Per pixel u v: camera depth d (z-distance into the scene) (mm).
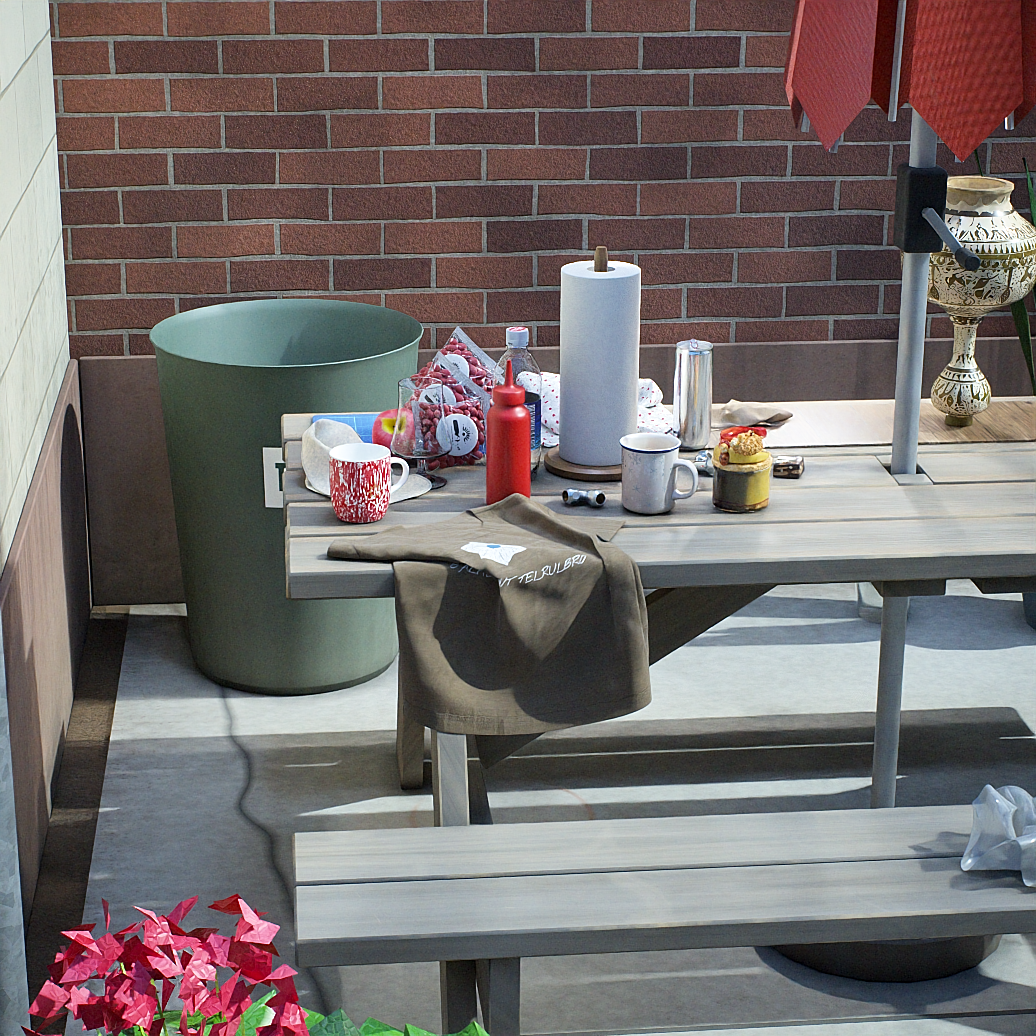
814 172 4792
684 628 3418
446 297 4798
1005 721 4366
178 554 4900
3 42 3754
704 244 4818
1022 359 4953
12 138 3843
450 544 3019
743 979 3455
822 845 2936
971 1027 3330
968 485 3316
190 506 4395
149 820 3952
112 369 4756
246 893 3705
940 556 3040
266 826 3932
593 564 2993
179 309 4748
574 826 2984
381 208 4723
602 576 2996
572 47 4657
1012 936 3583
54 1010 2205
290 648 4419
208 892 3707
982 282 3424
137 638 4746
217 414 4261
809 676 4570
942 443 3513
